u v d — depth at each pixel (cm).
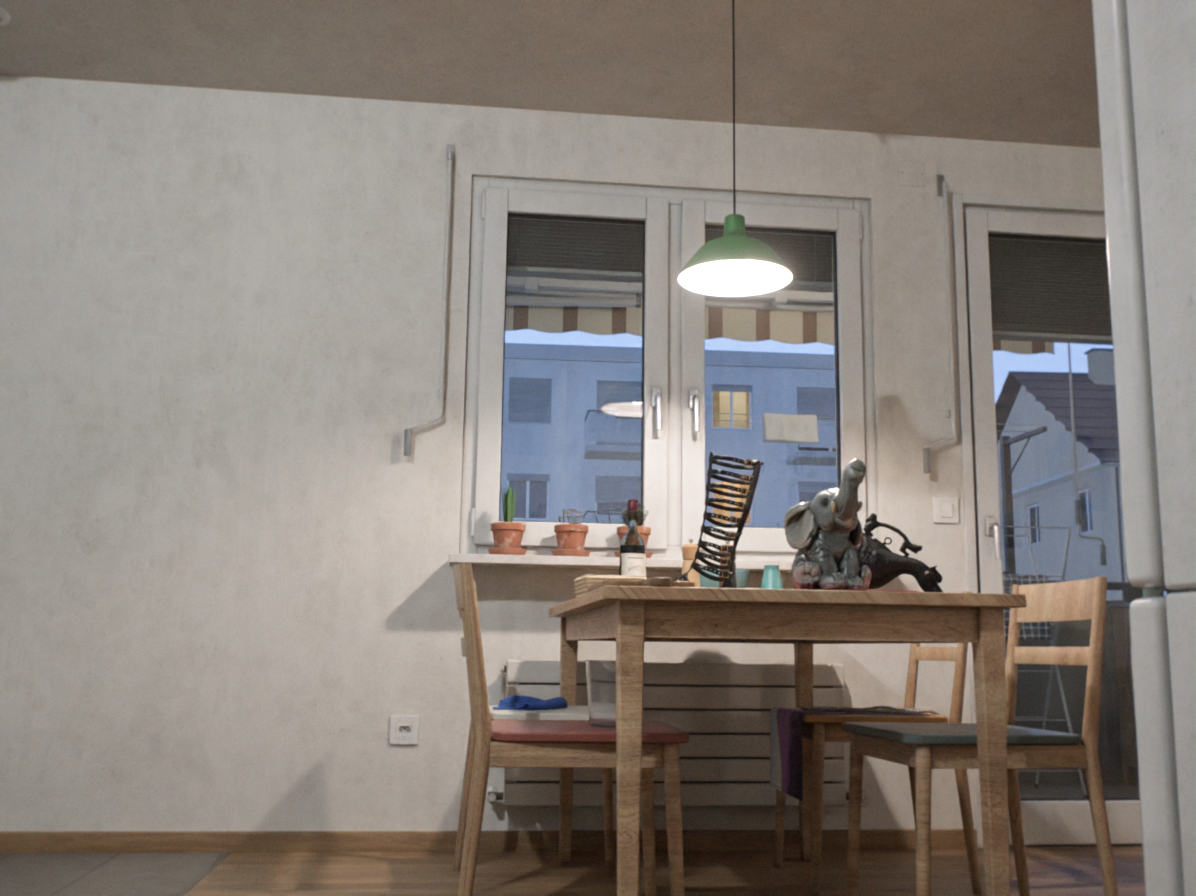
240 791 352.0
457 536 372.1
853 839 271.2
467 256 387.4
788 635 228.0
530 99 391.0
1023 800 382.1
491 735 239.0
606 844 332.6
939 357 401.4
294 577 364.1
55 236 372.5
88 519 359.6
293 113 388.4
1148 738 106.0
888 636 230.3
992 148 416.8
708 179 402.0
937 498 392.1
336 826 353.6
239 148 384.3
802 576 239.9
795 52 357.7
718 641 355.8
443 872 322.3
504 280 387.7
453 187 390.8
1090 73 367.6
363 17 341.3
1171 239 105.1
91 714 350.6
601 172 397.8
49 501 359.1
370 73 374.8
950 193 411.9
